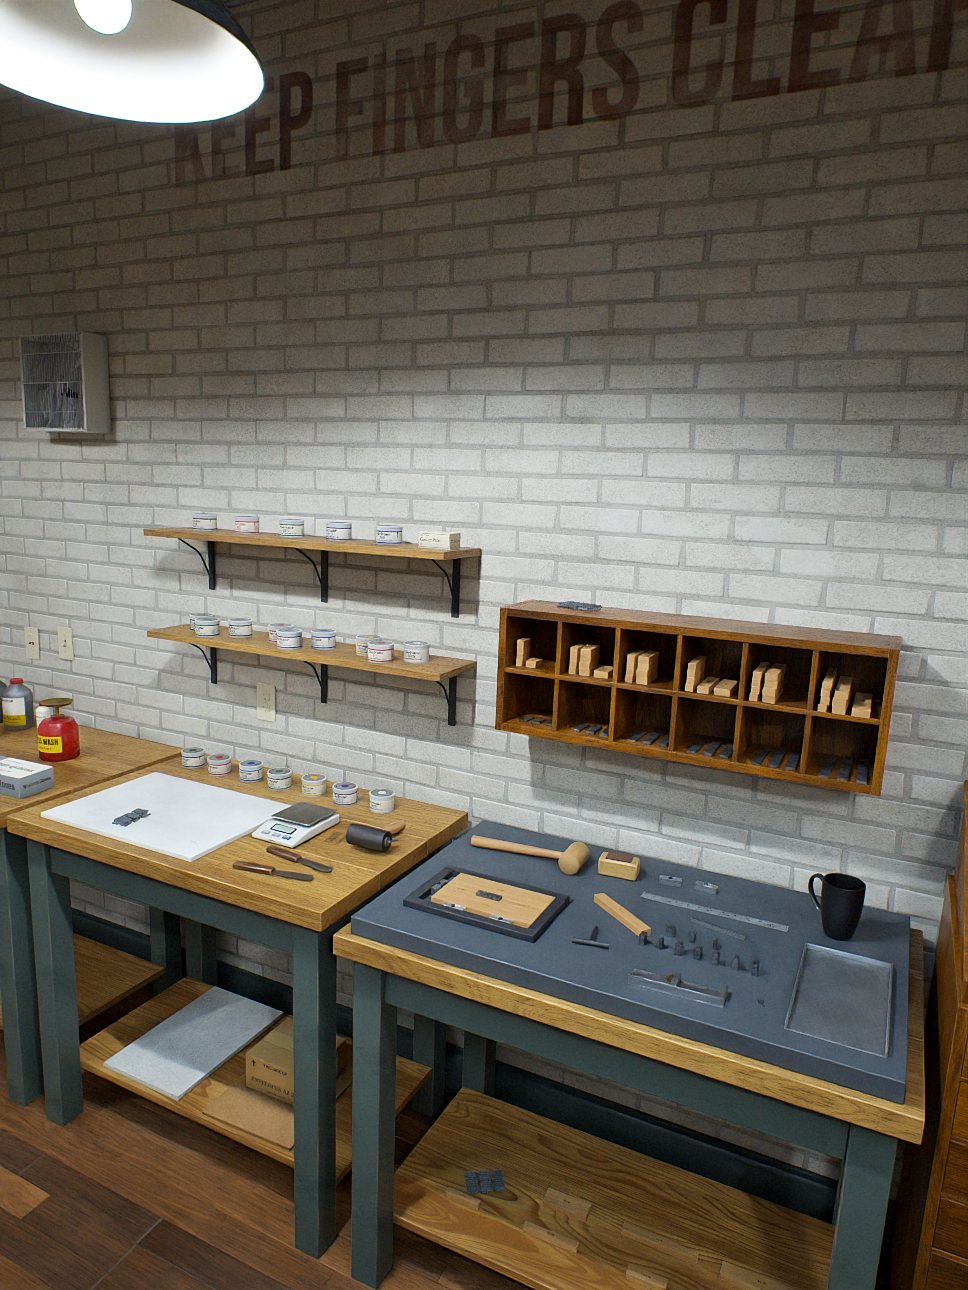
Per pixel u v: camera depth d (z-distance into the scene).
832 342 1.805
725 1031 1.441
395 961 1.708
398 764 2.464
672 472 1.994
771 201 1.815
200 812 2.247
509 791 2.316
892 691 1.677
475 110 2.072
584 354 2.045
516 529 2.193
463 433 2.215
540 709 2.216
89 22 1.078
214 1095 2.279
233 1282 1.921
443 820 2.290
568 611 2.003
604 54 1.921
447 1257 2.007
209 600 2.691
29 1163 2.227
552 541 2.153
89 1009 2.621
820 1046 1.403
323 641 2.357
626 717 2.036
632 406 2.013
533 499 2.156
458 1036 2.518
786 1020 1.449
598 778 2.195
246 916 1.936
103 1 1.056
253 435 2.518
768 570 1.932
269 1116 2.201
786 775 1.794
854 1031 1.442
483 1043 2.332
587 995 1.548
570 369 2.063
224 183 2.428
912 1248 1.528
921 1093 1.358
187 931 2.790
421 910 1.797
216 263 2.481
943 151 1.665
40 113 2.701
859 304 1.772
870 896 1.940
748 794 2.030
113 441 2.774
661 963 1.635
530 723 2.081
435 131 2.123
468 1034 2.350
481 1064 2.346
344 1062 2.372
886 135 1.703
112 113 1.271
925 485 1.769
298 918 1.806
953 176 1.667
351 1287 1.921
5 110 2.763
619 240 1.969
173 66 1.231
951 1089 1.379
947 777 1.835
